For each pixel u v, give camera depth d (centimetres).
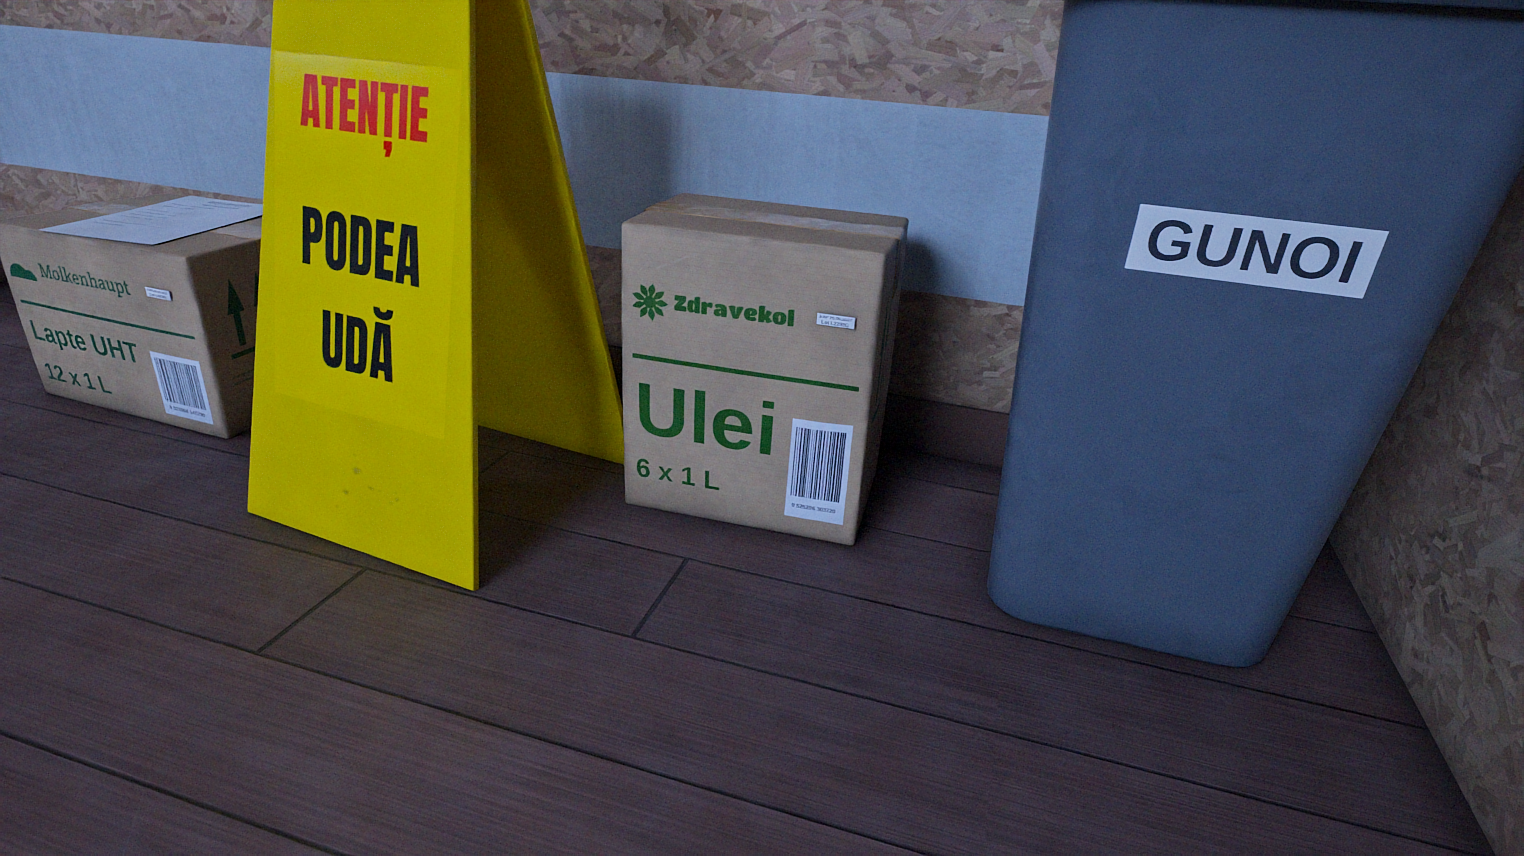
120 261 93.1
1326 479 63.4
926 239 96.7
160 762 58.1
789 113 95.6
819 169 97.1
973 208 93.8
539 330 92.4
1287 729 67.2
